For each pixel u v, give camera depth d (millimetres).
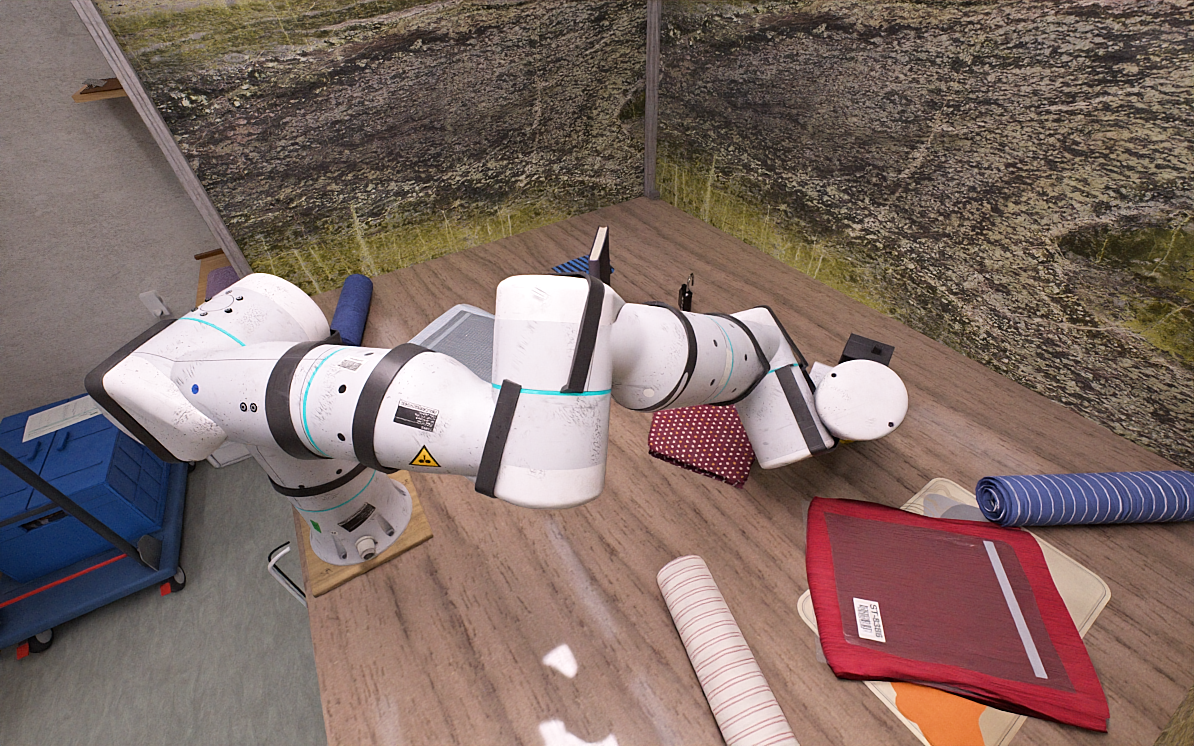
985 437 874
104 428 1595
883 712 578
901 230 1053
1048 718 561
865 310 1179
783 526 764
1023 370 954
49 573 1511
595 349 370
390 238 1385
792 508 787
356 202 1288
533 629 668
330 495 661
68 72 1413
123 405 444
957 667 587
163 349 462
